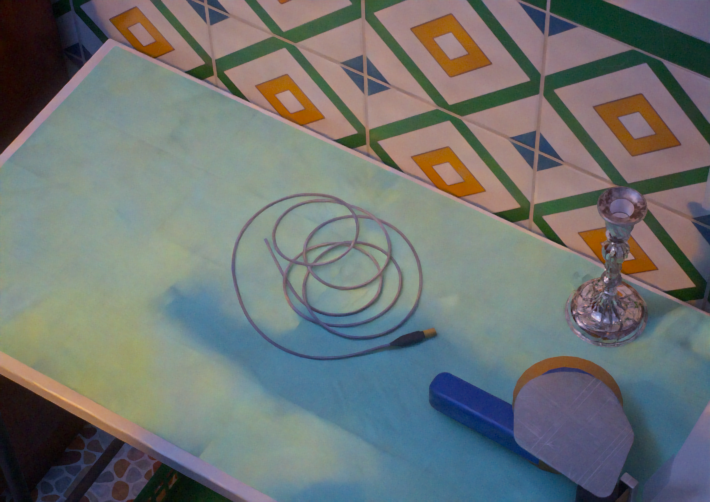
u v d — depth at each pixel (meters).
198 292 1.855
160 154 1.965
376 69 1.854
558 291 1.843
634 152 1.723
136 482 2.590
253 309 1.841
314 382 1.787
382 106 1.896
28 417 2.479
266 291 1.853
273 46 1.925
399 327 1.823
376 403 1.771
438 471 1.724
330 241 1.889
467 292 1.846
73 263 1.882
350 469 1.728
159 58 2.069
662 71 1.618
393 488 1.715
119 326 1.833
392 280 1.857
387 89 1.869
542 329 1.817
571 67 1.683
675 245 1.794
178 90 2.019
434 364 1.796
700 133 1.651
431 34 1.762
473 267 1.864
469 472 1.722
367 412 1.765
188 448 1.747
